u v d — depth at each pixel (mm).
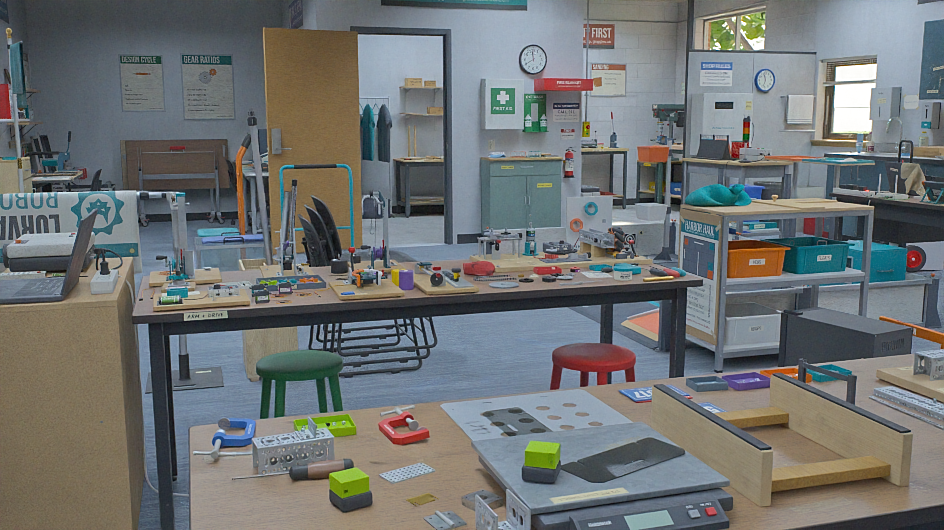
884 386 1843
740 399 1761
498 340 5239
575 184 9508
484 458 1347
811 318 4130
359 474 1284
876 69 9291
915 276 5644
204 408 4029
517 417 1653
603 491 1218
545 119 9206
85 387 2449
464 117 9030
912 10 8794
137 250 4279
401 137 12008
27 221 4115
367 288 2825
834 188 6436
